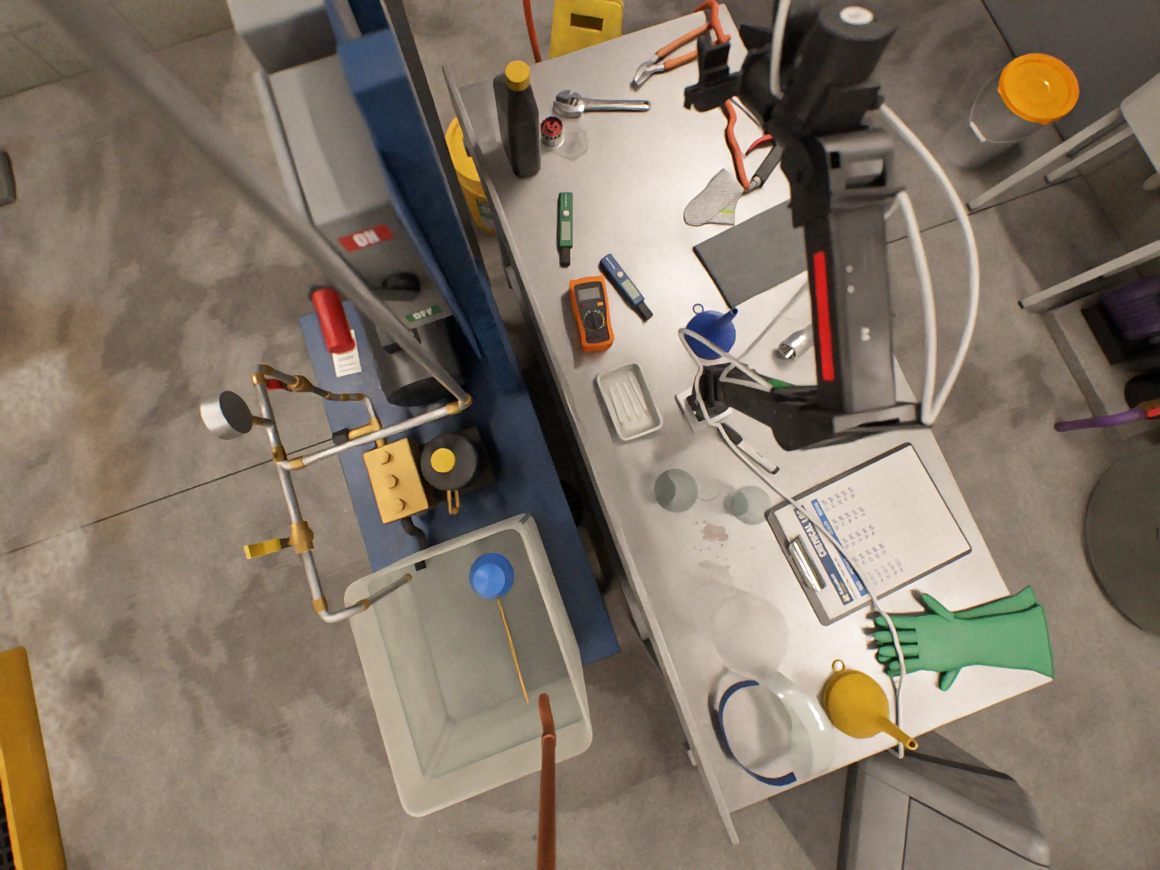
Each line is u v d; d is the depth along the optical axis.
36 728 1.609
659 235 0.925
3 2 1.711
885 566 0.827
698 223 0.923
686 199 0.936
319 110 0.405
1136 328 1.644
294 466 0.750
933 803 0.917
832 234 0.407
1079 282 1.635
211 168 0.195
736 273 0.906
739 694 0.801
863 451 0.862
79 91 1.991
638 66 0.981
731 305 0.896
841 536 0.835
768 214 0.926
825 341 0.440
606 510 0.796
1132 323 1.651
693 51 0.969
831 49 0.374
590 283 0.877
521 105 0.771
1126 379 1.751
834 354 0.428
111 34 0.142
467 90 0.973
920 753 1.051
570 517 1.212
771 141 0.952
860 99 0.396
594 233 0.926
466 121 0.895
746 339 0.893
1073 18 1.794
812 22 0.413
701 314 0.876
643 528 0.842
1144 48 1.649
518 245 0.922
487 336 0.788
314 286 0.444
